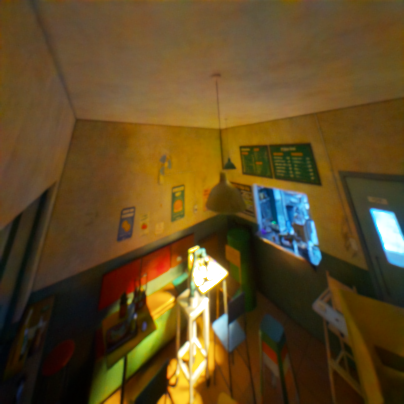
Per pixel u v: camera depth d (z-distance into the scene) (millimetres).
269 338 1911
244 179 4110
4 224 807
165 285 2953
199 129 4645
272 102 2233
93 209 2635
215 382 2055
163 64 1131
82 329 2201
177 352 2132
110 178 2909
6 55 534
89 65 1110
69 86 1450
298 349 2356
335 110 2799
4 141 638
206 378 2038
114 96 1758
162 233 3202
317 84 1617
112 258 2612
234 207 895
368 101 2367
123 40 871
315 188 2835
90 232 2533
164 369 1494
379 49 1042
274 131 3668
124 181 3039
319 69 1292
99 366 1942
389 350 1111
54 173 1887
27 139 864
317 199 2784
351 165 2505
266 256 3318
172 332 2506
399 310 1360
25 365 1418
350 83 1622
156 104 2128
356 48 1022
